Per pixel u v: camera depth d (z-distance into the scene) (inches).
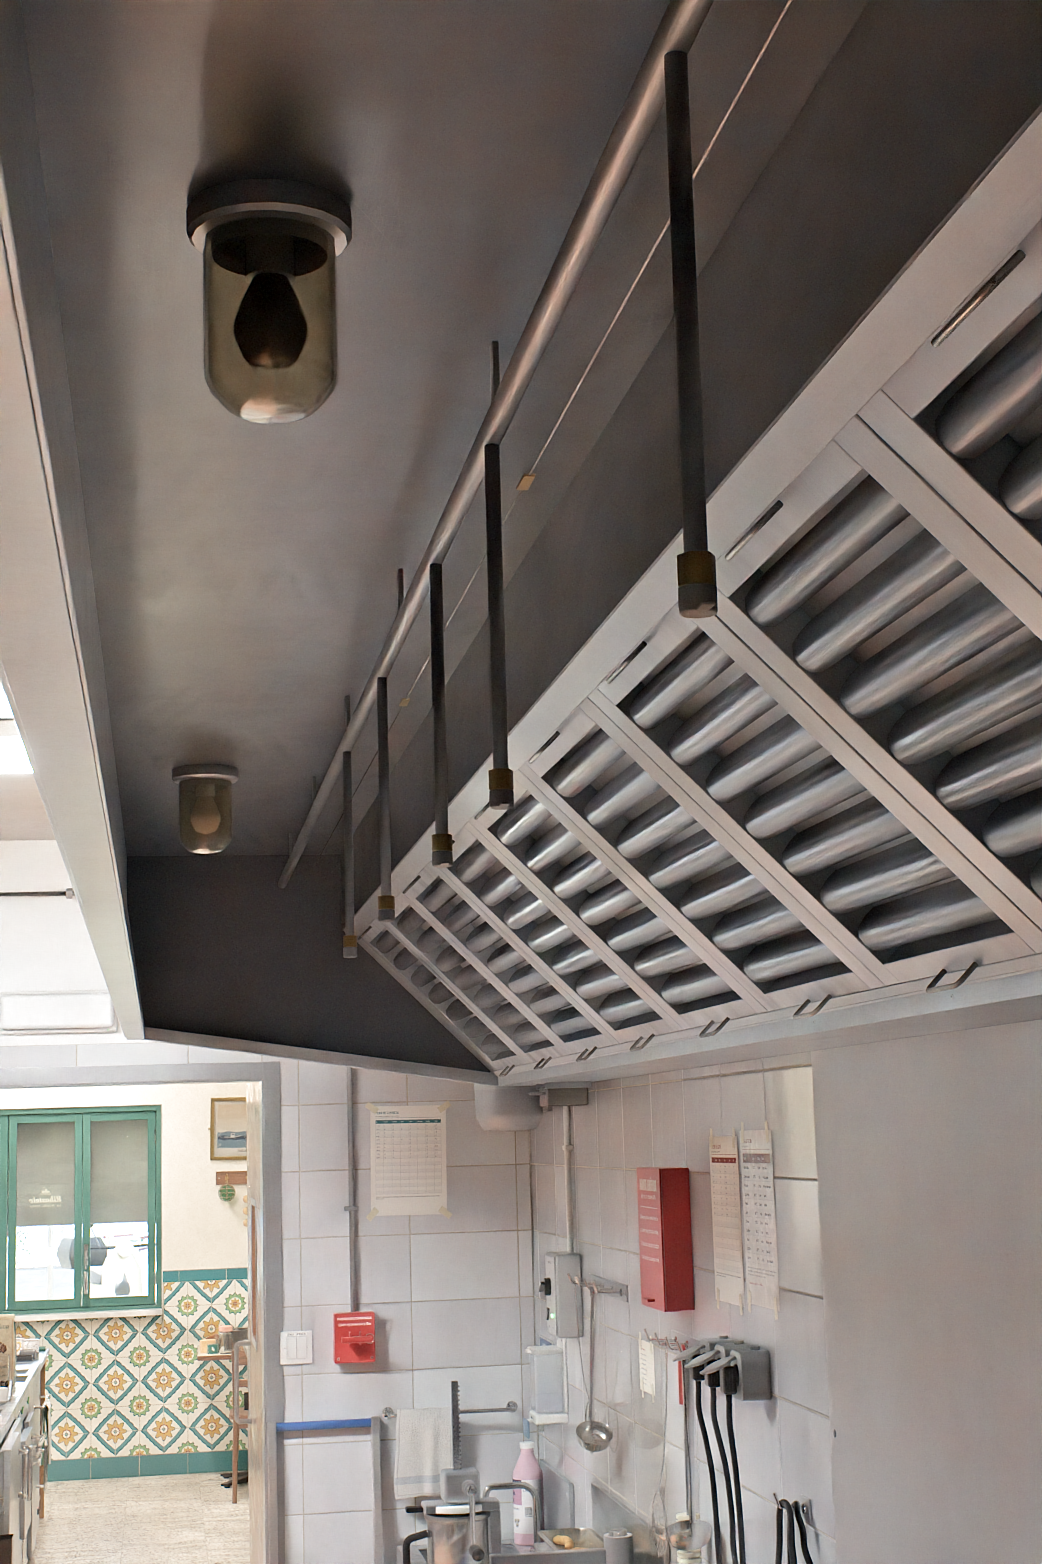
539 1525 226.53
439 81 58.37
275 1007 213.14
